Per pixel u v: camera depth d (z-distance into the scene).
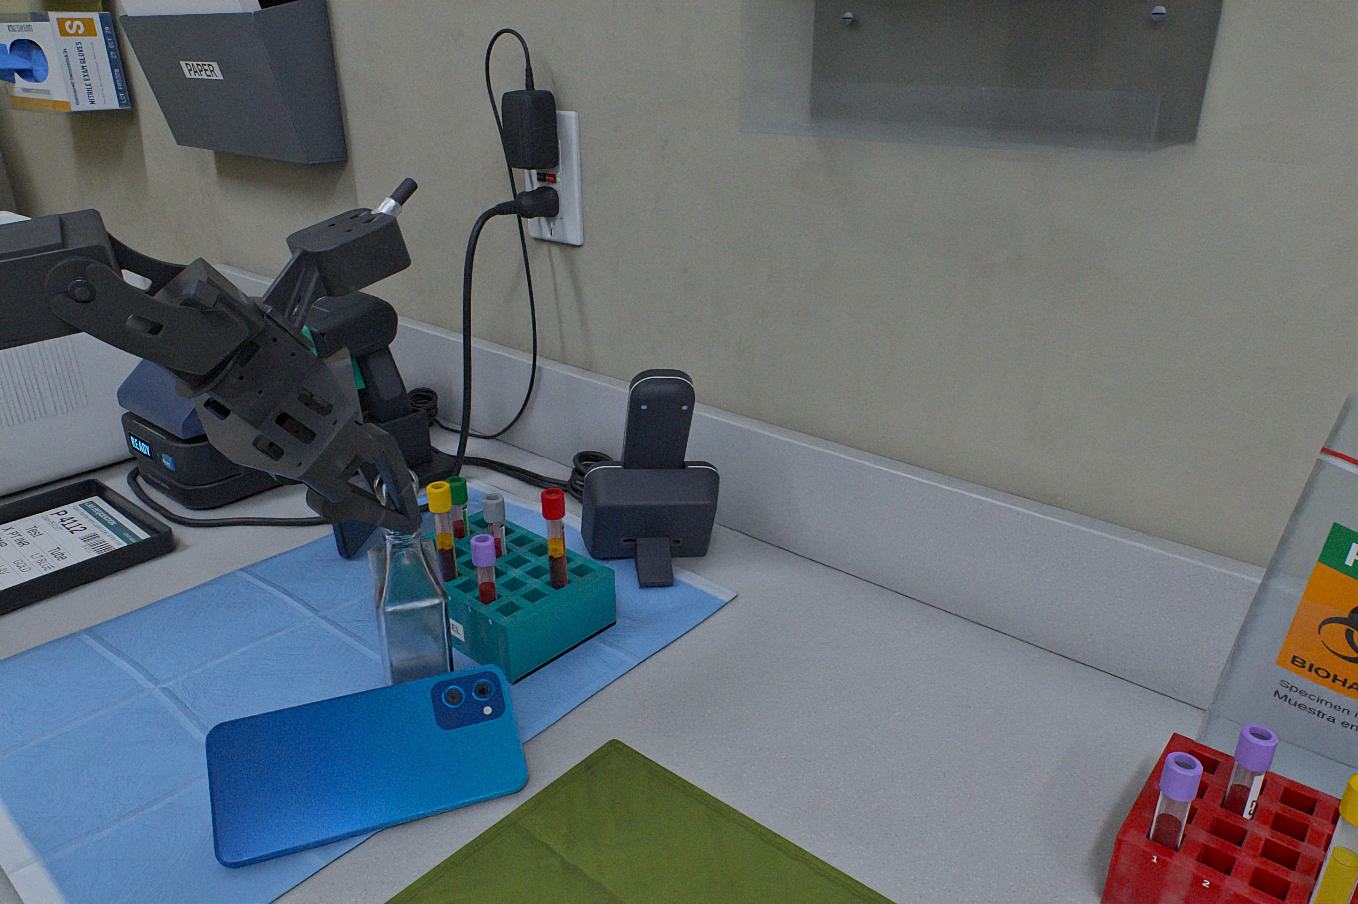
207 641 0.681
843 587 0.749
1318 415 0.537
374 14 0.971
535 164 0.831
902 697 0.625
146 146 1.409
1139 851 0.453
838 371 0.738
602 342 0.901
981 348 0.656
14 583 0.747
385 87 0.996
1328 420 0.535
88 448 0.932
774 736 0.590
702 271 0.795
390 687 0.553
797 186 0.711
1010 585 0.674
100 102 1.349
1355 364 0.518
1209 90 0.523
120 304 0.405
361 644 0.677
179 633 0.690
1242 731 0.461
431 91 0.950
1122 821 0.526
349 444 0.444
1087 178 0.578
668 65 0.753
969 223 0.634
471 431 1.046
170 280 0.459
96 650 0.671
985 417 0.669
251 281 1.279
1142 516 0.619
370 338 0.845
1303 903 0.422
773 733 0.593
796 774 0.560
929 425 0.700
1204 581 0.585
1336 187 0.500
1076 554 0.634
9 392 0.869
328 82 1.039
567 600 0.651
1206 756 0.509
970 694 0.627
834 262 0.710
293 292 0.479
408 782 0.529
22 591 0.721
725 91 0.726
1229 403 0.565
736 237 0.762
